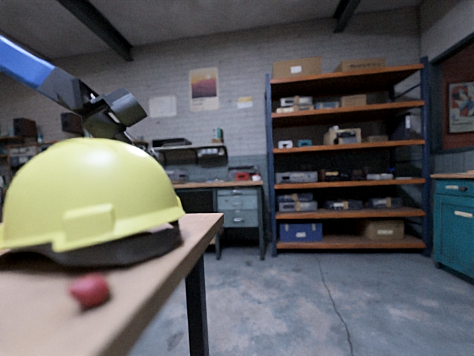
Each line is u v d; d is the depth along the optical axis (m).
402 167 2.160
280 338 0.935
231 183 1.789
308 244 1.842
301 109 1.903
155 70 2.481
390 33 2.116
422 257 1.708
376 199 1.879
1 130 2.836
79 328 0.120
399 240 1.816
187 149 2.319
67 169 0.197
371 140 1.937
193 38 2.399
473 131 2.038
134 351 0.895
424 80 1.653
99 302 0.146
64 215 0.184
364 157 2.208
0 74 2.793
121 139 0.381
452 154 1.784
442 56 1.824
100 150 0.224
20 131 2.507
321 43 2.214
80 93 0.330
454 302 1.114
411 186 2.160
